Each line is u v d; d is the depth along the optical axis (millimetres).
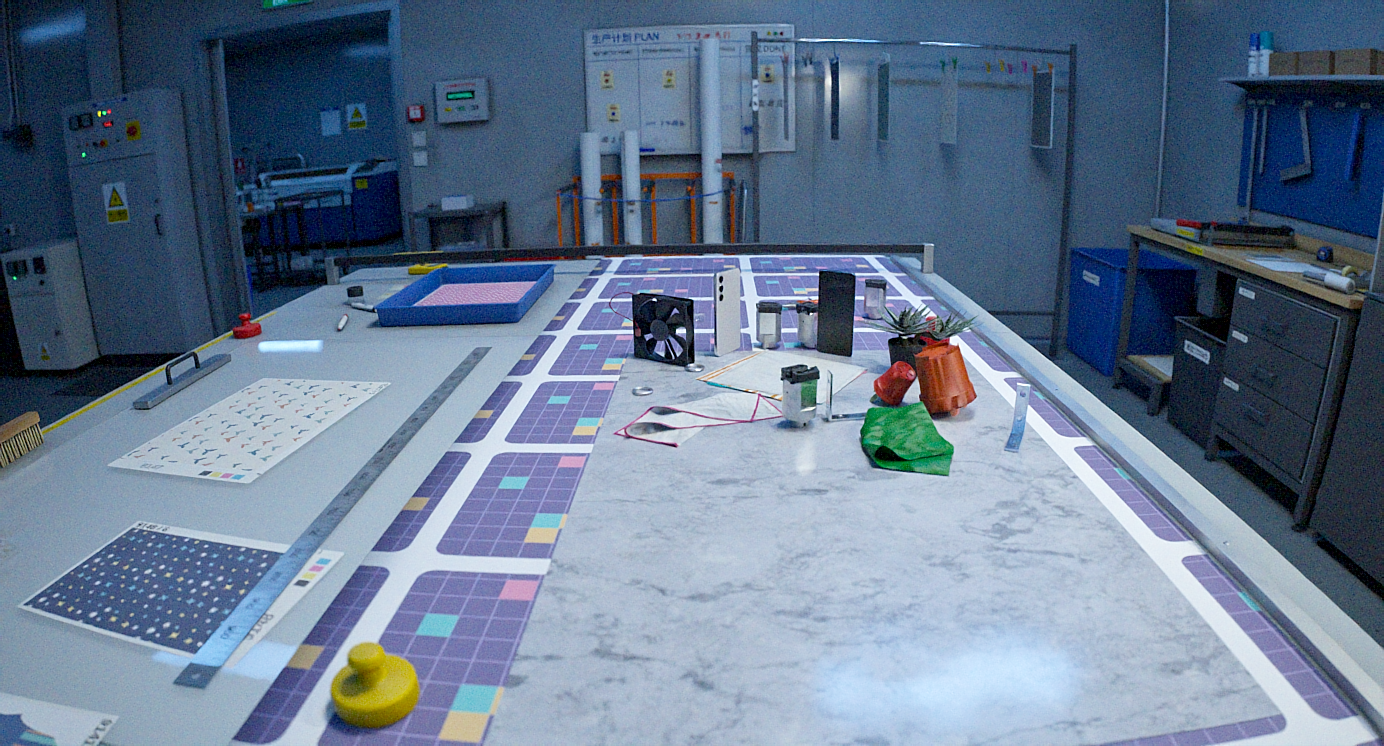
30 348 4281
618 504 898
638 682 600
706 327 1644
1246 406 2506
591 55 4116
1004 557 751
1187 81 3730
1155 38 3875
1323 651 524
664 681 601
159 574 732
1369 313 1882
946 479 928
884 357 1411
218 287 4672
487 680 603
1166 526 780
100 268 4317
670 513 875
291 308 1978
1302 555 2101
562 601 712
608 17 4056
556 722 555
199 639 631
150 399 1238
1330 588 1908
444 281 2166
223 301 4697
